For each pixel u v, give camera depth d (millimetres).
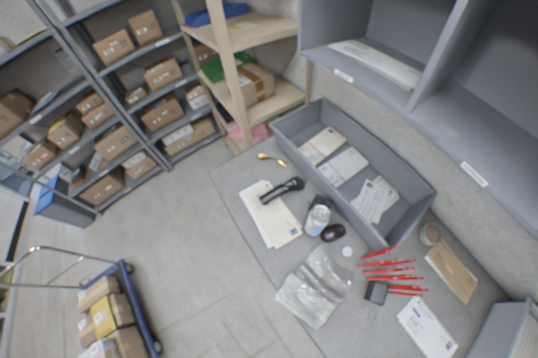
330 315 427
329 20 362
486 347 248
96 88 906
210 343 970
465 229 446
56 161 969
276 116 1412
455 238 486
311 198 651
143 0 953
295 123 775
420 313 377
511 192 151
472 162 187
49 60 784
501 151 191
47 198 1094
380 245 453
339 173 668
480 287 371
